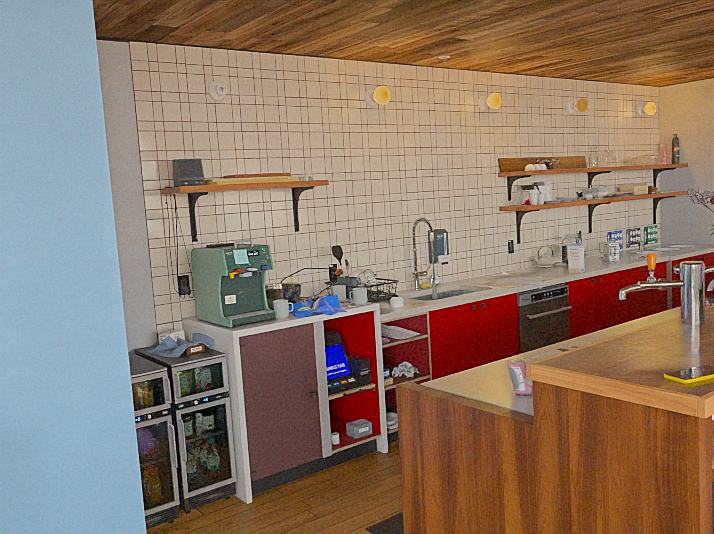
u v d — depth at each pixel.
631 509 1.762
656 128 7.148
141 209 3.851
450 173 5.325
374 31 3.911
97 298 2.655
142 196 3.851
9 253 2.457
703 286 2.324
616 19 4.003
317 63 4.516
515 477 2.068
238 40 3.941
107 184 2.656
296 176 4.461
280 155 4.378
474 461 2.202
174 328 3.998
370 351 4.165
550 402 1.929
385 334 4.450
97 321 2.659
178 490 3.521
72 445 2.625
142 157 3.831
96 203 2.635
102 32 3.566
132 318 3.851
